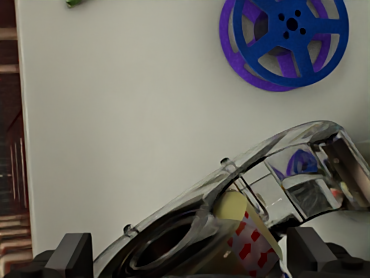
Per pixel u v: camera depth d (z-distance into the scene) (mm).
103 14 514
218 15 538
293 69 551
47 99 500
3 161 1362
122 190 512
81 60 508
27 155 504
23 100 505
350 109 566
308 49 558
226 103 537
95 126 509
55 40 503
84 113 507
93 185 507
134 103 517
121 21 517
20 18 497
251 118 542
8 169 1173
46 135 499
